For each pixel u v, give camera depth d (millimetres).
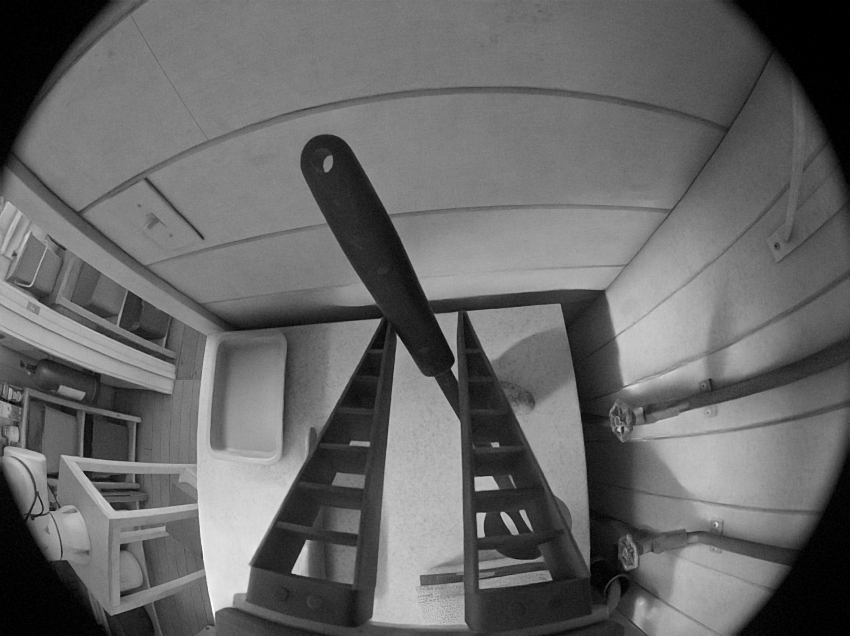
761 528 131
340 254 378
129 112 140
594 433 564
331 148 115
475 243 374
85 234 225
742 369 203
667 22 103
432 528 374
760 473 156
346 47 148
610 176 261
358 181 120
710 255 243
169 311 443
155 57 113
